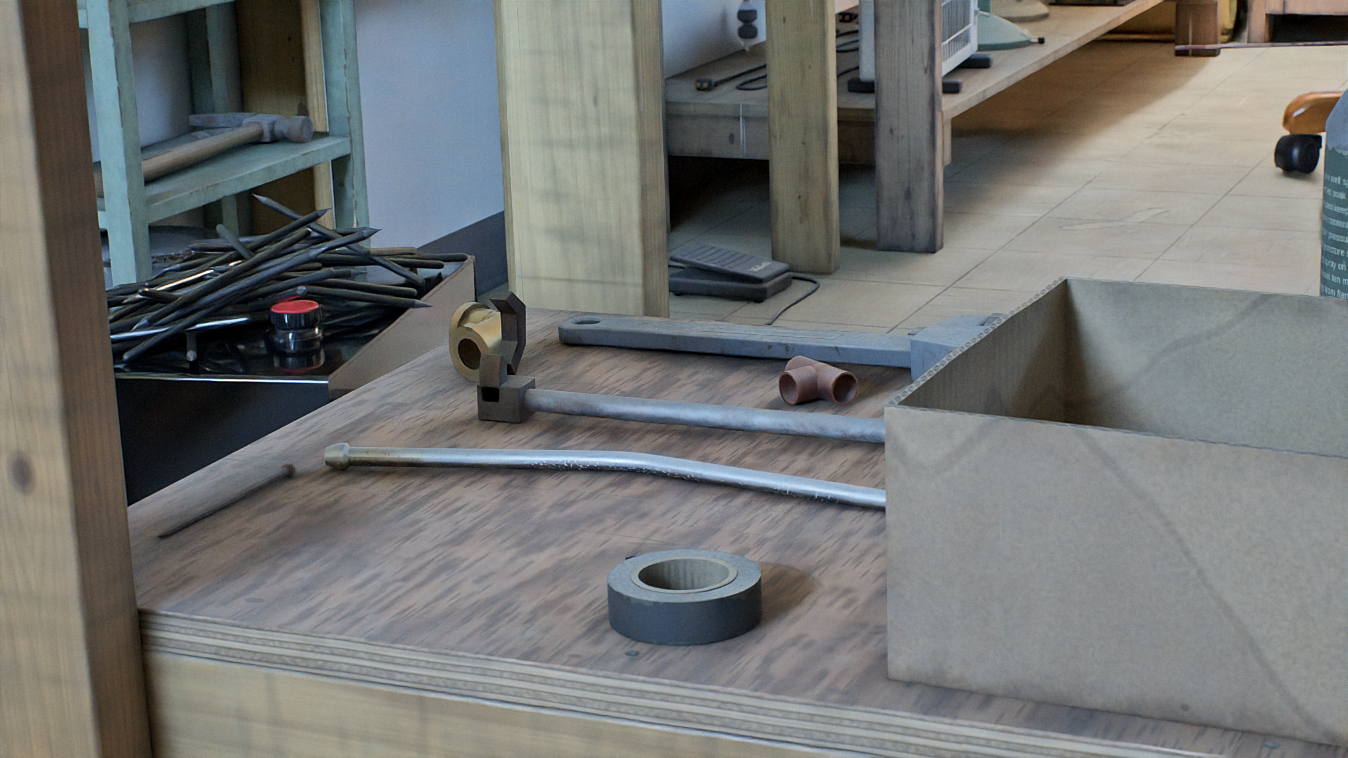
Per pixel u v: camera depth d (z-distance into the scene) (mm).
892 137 3545
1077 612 922
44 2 982
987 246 3601
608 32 1491
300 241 2088
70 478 1021
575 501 1190
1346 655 879
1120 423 1127
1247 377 1097
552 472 1234
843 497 1165
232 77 2848
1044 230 3689
